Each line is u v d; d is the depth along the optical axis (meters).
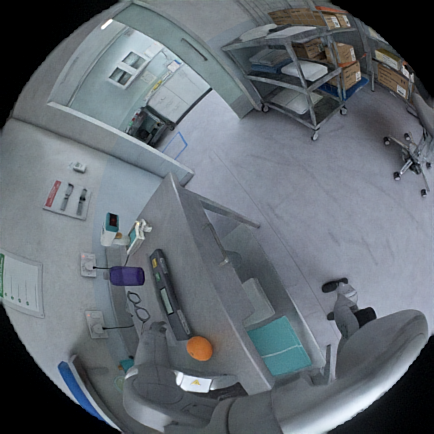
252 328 0.807
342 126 0.898
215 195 1.592
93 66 0.905
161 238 0.456
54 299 0.243
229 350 0.238
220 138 1.776
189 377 0.094
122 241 0.512
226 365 0.228
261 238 1.193
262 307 0.748
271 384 0.162
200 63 0.896
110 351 0.306
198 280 0.330
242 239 1.019
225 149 1.670
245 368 0.203
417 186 0.401
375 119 0.662
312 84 0.571
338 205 0.878
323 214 0.938
